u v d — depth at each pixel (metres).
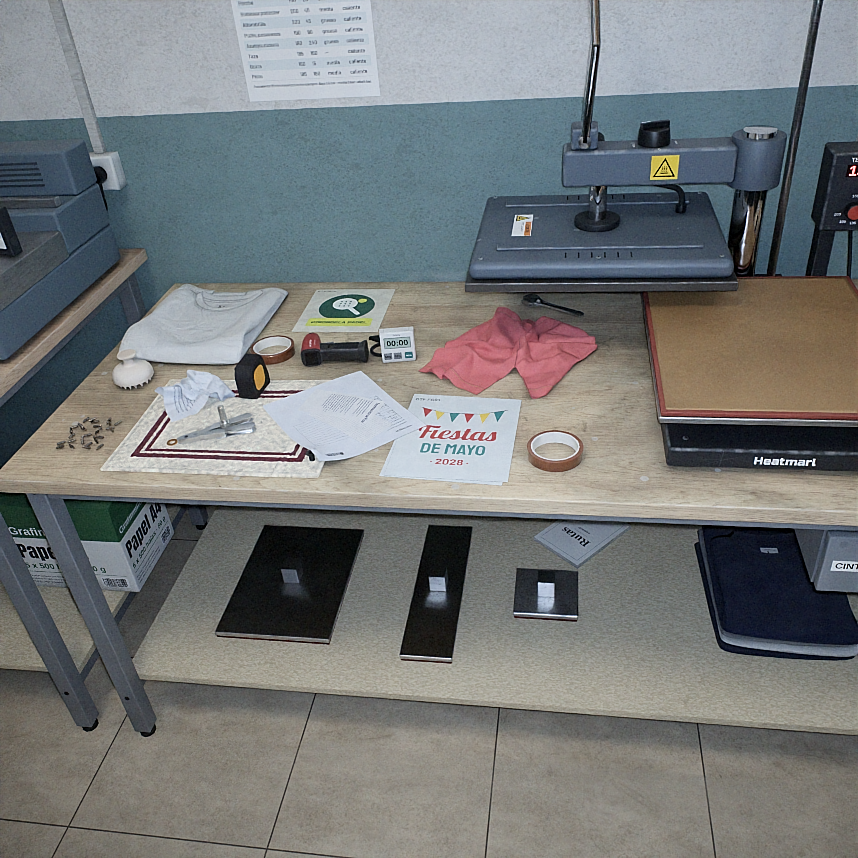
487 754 1.827
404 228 1.955
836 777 1.722
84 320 1.883
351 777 1.806
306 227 1.991
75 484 1.437
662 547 2.070
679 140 1.555
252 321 1.811
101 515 1.930
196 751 1.889
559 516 1.362
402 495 1.341
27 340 1.657
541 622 1.897
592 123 1.551
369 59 1.746
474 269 1.545
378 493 1.348
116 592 2.083
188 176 1.960
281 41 1.751
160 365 1.766
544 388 1.555
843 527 1.290
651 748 1.809
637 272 1.500
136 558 2.059
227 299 2.001
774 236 1.762
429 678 1.790
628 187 1.822
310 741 1.889
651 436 1.421
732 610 1.778
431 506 1.345
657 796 1.717
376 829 1.704
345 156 1.876
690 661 1.776
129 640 2.185
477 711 1.922
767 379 1.314
